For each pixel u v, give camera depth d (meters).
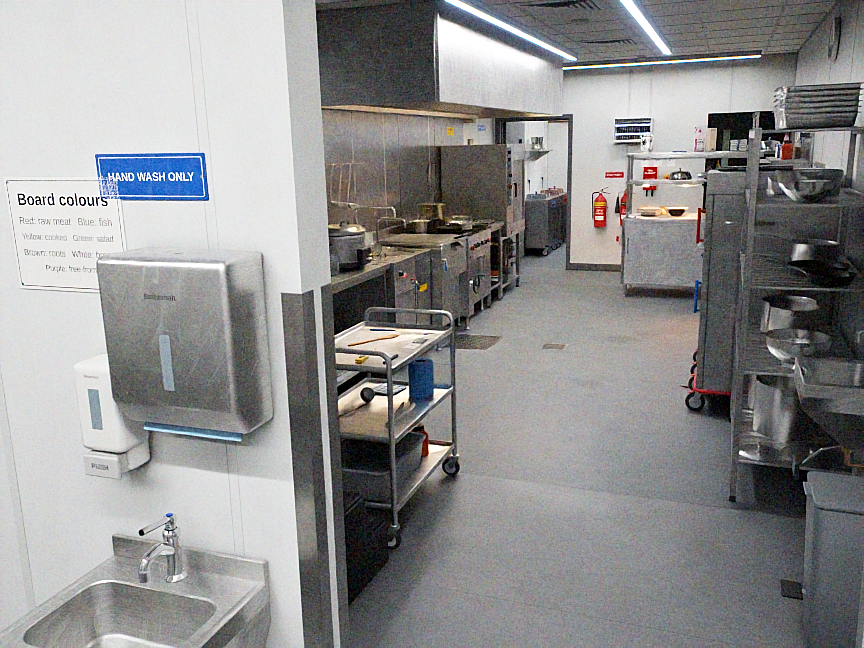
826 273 3.752
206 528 1.696
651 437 4.728
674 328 7.402
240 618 1.571
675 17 6.310
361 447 4.071
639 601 3.067
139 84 1.504
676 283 8.664
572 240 10.758
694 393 5.144
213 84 1.449
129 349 1.488
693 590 3.135
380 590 3.178
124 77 1.513
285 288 1.492
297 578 1.638
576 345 6.873
